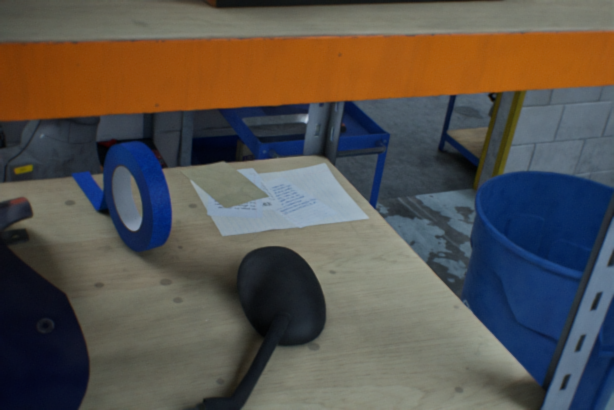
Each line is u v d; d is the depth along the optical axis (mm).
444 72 530
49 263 912
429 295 955
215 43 451
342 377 811
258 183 1133
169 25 454
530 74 564
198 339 832
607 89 4043
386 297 940
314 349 843
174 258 952
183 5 489
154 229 896
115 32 432
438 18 538
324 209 1096
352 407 776
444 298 954
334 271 972
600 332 2162
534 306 2250
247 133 2483
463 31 522
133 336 823
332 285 947
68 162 1863
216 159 3106
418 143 4624
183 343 824
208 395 764
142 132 3082
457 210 3990
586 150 4213
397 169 4298
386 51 502
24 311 727
